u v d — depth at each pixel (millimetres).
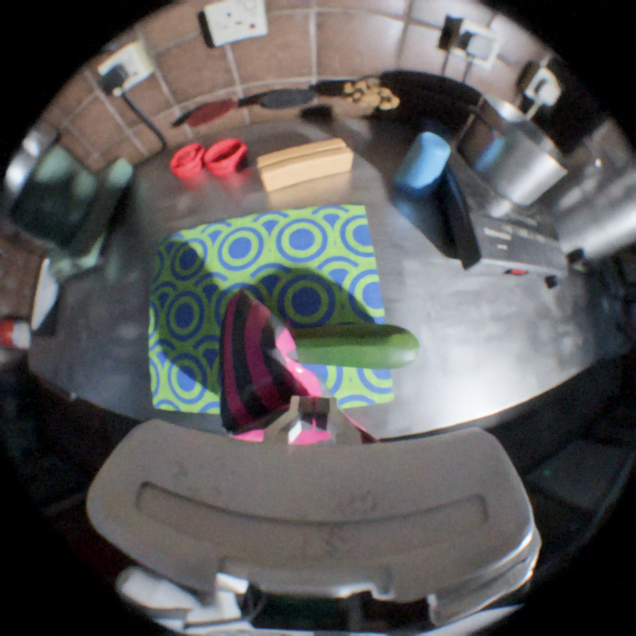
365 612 377
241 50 146
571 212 208
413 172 250
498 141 166
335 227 276
